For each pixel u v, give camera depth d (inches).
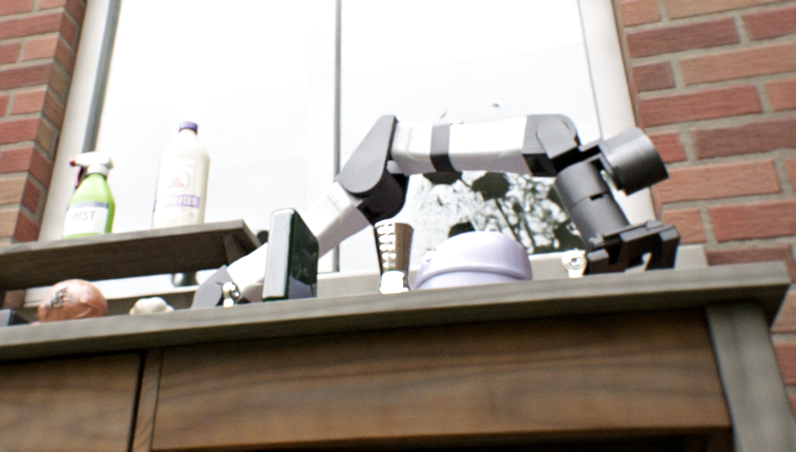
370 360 34.24
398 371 33.74
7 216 69.78
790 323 51.23
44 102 75.46
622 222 40.10
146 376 36.32
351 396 33.70
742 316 31.29
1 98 76.79
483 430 31.86
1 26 81.63
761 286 30.62
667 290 31.24
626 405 31.13
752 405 29.78
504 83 119.89
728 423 30.11
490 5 78.24
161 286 122.41
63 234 60.70
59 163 75.53
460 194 127.83
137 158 119.68
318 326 34.78
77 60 81.49
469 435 32.00
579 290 31.98
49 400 36.80
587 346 32.48
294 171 137.29
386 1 81.60
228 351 35.96
